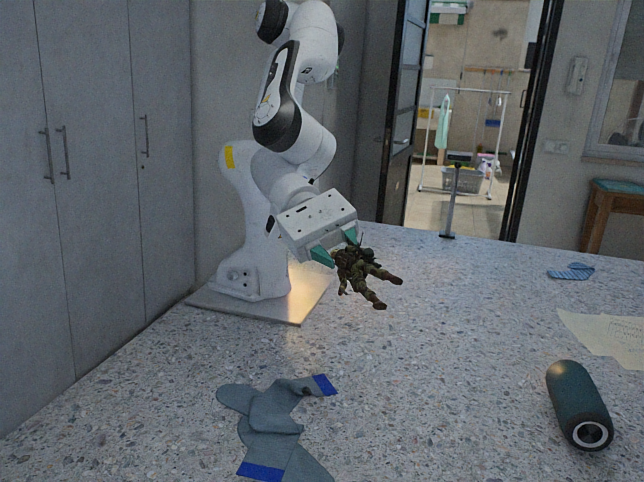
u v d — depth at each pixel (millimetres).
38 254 1863
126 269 2421
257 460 786
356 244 843
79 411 870
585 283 1571
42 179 1832
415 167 7862
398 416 913
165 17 2445
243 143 1226
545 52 3276
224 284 1336
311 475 766
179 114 2697
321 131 959
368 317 1265
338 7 2656
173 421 862
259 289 1285
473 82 8135
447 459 819
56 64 1821
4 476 730
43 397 1993
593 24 3138
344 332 1186
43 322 1936
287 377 1003
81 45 1928
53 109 1836
